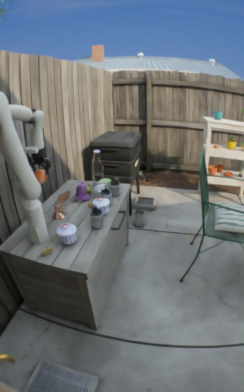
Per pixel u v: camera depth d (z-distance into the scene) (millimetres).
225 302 1218
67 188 1628
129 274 1565
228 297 1251
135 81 2886
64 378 770
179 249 1786
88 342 1044
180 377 780
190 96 2815
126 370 865
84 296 970
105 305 1309
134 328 1134
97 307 1123
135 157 2178
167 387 733
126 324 1165
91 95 2294
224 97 2673
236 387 609
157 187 2906
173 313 1212
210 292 1326
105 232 1128
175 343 1003
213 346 930
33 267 985
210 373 759
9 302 1184
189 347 961
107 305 1309
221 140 2967
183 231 2013
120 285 1469
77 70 1867
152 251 1789
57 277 964
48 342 1020
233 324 1037
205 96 2748
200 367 815
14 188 1254
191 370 810
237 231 1186
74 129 2004
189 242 1859
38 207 983
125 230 1722
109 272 1330
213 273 1488
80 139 2168
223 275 1451
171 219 2210
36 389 675
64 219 1247
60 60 1541
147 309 1263
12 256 976
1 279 1129
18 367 813
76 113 1999
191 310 1213
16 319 1146
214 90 2663
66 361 909
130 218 2106
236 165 3061
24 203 972
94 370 865
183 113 2958
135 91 2994
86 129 2282
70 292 996
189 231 2005
